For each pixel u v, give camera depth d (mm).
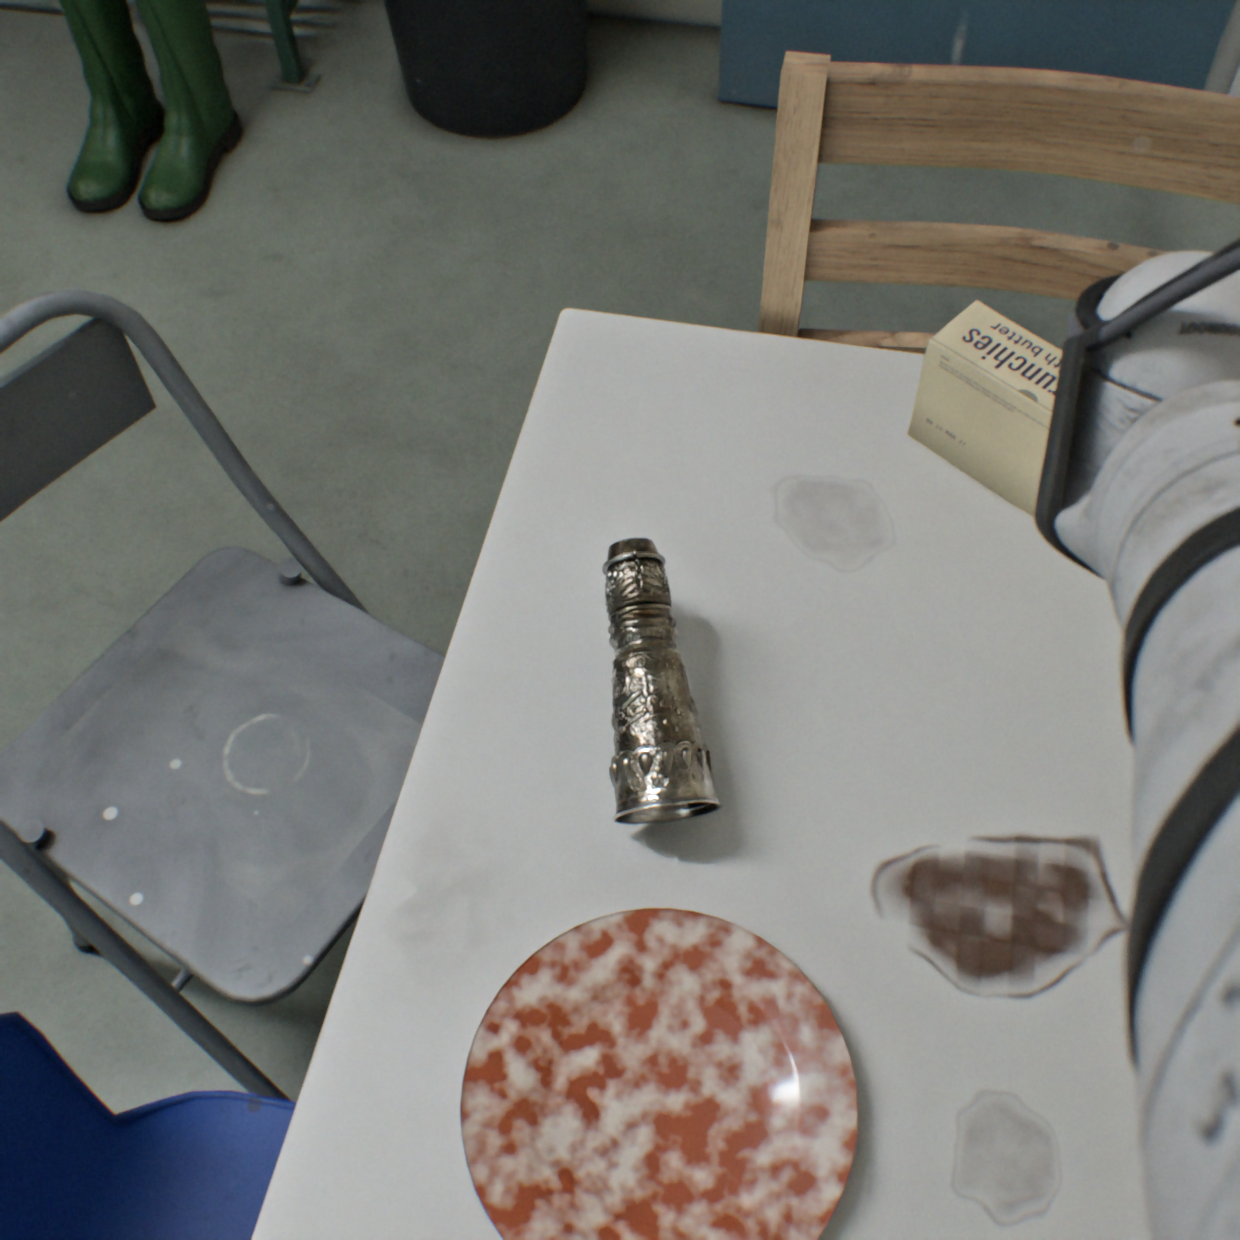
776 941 864
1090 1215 769
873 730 949
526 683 976
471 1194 781
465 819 916
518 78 2397
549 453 1098
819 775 930
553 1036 821
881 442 1099
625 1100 805
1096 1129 795
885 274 1145
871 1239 764
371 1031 836
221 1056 1331
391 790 1237
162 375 1227
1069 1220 768
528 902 881
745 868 892
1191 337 399
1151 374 408
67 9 2256
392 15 2377
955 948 858
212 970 1144
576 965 840
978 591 1014
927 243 1116
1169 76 2283
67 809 1232
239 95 2587
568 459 1095
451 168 2452
